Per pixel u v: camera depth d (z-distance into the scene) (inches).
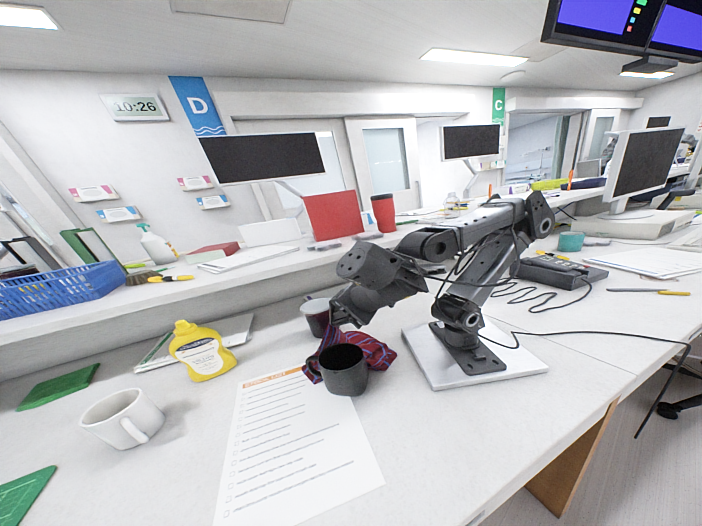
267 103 80.70
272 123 86.78
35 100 63.94
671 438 33.76
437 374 17.42
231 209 92.03
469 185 63.68
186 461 14.45
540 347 19.32
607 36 50.12
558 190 57.57
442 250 14.53
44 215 70.81
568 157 172.46
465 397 15.91
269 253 30.85
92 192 72.38
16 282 25.35
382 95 95.52
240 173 39.35
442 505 10.77
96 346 28.83
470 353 18.56
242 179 39.76
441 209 50.81
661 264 29.34
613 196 38.59
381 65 85.93
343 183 105.99
